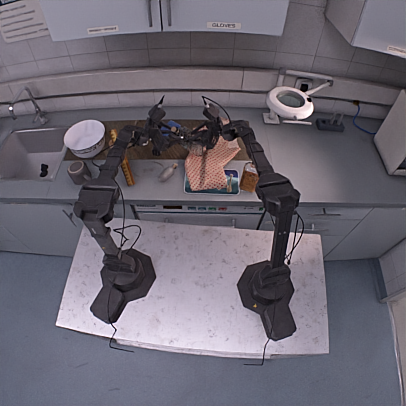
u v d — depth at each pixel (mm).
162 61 1239
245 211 1242
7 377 1428
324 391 1419
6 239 1640
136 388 1463
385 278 1694
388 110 1393
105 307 890
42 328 1640
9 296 1748
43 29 1048
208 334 893
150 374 1514
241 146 1300
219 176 1186
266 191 729
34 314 1690
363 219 1302
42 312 1702
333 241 1529
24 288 1789
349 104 1394
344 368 1489
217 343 876
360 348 1551
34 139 1459
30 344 1572
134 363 1549
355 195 1149
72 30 791
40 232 1509
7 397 1351
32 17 988
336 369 1490
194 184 1165
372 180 1197
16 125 1432
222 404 1412
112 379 1487
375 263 1840
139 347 1606
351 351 1546
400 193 1156
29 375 1455
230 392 1452
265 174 772
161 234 1104
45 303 1738
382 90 1235
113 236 1098
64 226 1426
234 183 1181
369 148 1314
